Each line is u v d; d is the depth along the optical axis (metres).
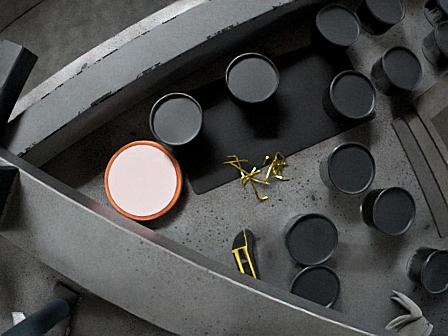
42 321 0.535
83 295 0.662
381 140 0.681
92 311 0.661
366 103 0.609
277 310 0.469
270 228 0.672
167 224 0.670
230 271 0.518
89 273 0.467
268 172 0.660
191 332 0.466
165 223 0.670
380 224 0.603
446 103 0.662
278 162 0.667
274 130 0.677
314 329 0.468
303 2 0.596
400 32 0.691
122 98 0.602
